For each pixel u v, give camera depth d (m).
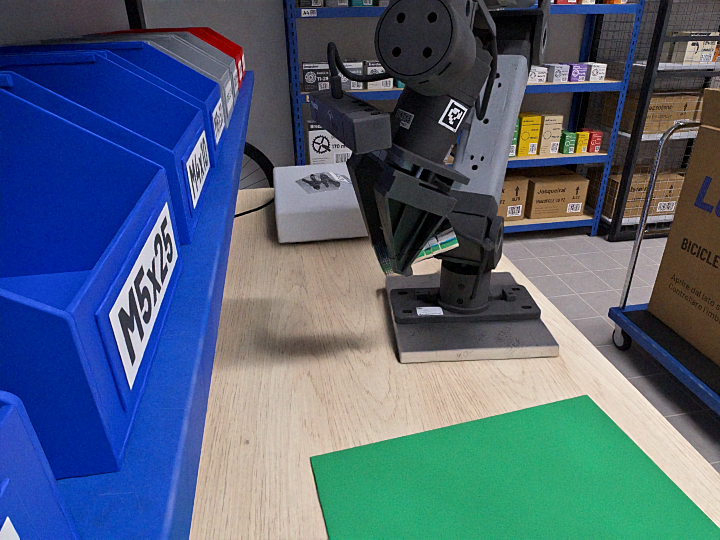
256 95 2.831
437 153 0.427
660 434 0.484
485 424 0.497
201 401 0.163
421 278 0.740
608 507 0.411
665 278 1.901
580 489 0.427
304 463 0.461
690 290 1.786
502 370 0.575
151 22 2.582
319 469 0.452
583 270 2.697
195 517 0.412
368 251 0.867
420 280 0.734
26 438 0.084
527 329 0.618
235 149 0.425
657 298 1.953
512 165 2.790
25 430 0.085
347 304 0.711
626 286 1.982
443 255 0.630
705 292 1.721
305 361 0.597
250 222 0.996
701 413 1.730
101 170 0.203
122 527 0.112
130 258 0.147
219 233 0.263
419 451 0.468
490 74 0.444
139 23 0.954
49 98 0.211
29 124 0.190
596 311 2.330
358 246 0.886
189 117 0.332
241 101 0.660
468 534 0.392
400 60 0.345
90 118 0.217
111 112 0.322
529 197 3.025
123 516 0.115
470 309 0.630
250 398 0.540
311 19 2.703
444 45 0.331
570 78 2.688
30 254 0.213
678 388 1.847
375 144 0.370
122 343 0.132
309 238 0.880
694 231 1.743
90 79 0.312
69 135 0.195
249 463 0.462
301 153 2.558
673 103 2.805
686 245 1.784
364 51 2.823
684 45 2.669
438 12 0.330
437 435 0.486
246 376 0.573
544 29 0.607
